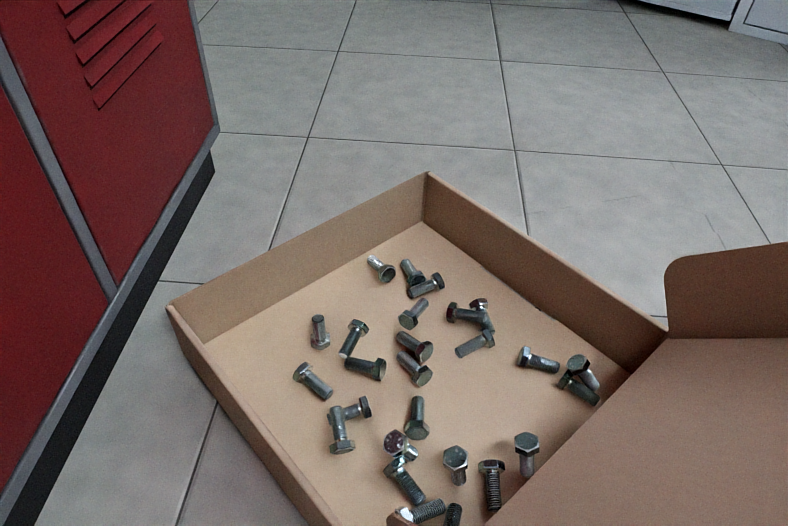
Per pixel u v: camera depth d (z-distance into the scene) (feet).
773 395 1.087
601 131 2.785
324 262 1.946
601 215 2.295
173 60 1.799
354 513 1.390
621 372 1.722
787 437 0.965
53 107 1.221
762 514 0.842
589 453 1.203
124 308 1.727
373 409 1.607
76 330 1.370
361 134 2.695
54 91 1.220
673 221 2.281
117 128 1.494
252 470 1.470
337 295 1.923
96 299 1.451
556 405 1.632
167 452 1.498
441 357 1.746
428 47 3.460
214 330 1.754
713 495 0.926
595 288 1.671
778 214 2.339
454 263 2.055
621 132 2.785
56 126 1.237
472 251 2.057
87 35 1.324
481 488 1.446
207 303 1.667
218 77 3.093
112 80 1.445
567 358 1.756
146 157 1.669
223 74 3.121
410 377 1.690
